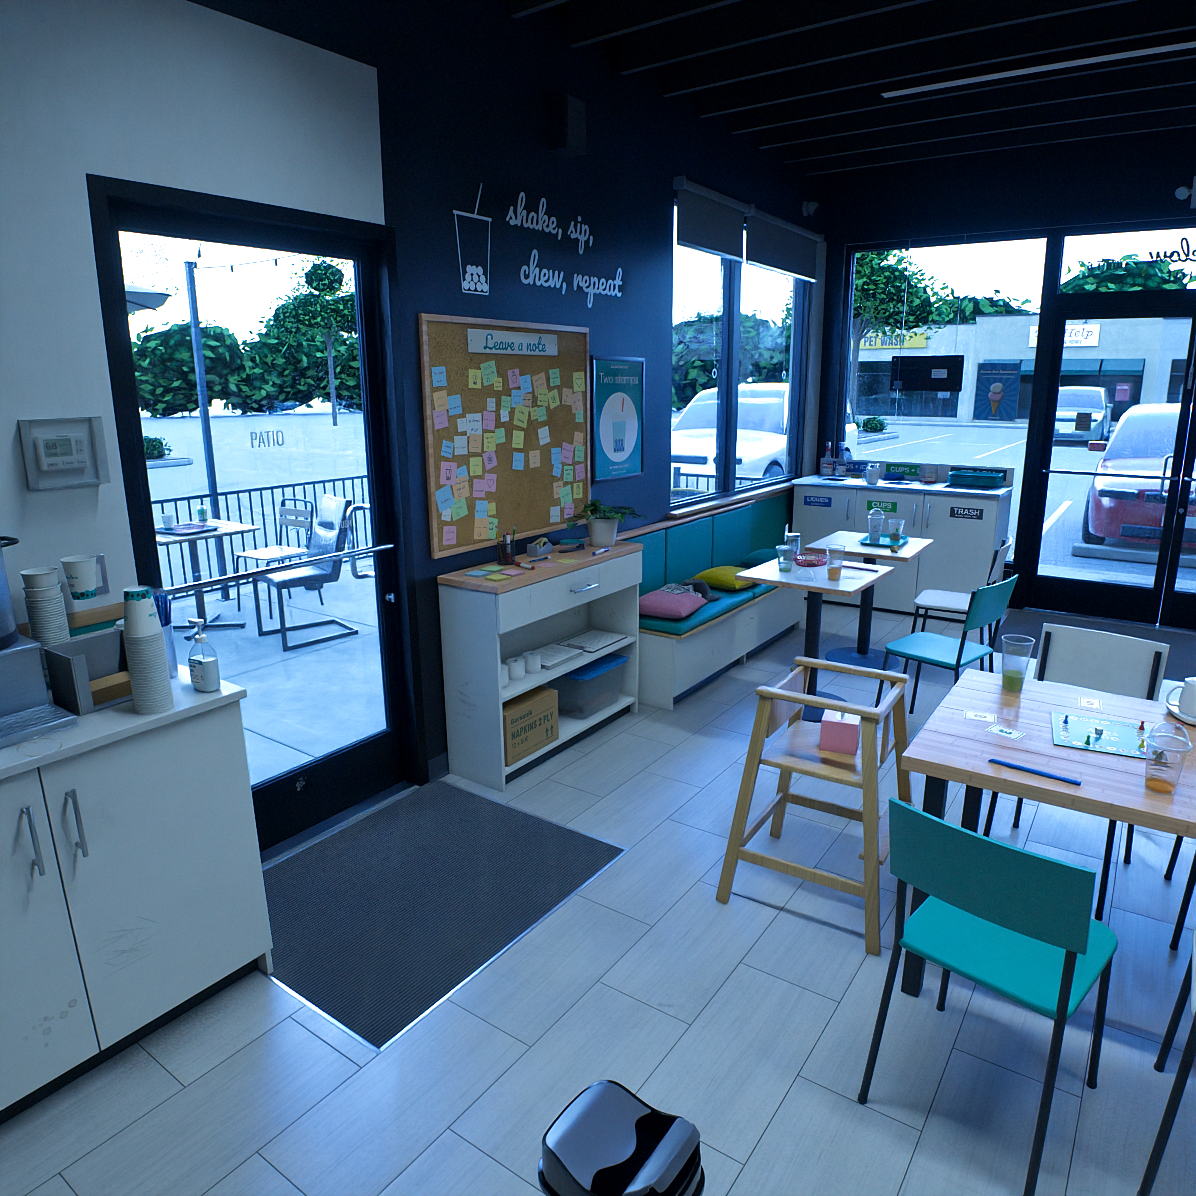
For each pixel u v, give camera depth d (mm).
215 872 2153
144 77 2205
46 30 1991
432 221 3135
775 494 6217
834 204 6325
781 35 3497
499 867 2910
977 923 1857
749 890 2761
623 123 4042
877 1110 1889
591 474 4230
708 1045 2098
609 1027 2164
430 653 3453
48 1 1982
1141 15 3347
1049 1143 1781
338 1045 2101
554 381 3858
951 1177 1711
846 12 3295
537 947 2485
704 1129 1850
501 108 3346
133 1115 1873
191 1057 2051
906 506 5863
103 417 2259
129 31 2153
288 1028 2156
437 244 3172
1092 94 4151
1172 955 2379
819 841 3054
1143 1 3331
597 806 3333
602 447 4274
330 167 2735
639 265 4328
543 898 2730
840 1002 2240
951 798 3356
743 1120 1872
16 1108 1856
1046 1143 1782
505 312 3540
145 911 2002
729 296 5323
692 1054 2069
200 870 2116
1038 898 1511
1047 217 5520
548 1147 1380
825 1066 2022
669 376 4731
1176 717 2286
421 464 3267
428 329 3181
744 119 4842
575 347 3955
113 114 2156
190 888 2098
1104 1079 1948
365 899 2725
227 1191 1691
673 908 2670
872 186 6135
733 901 2702
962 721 2288
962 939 1804
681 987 2310
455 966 2403
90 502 2262
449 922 2606
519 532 3802
